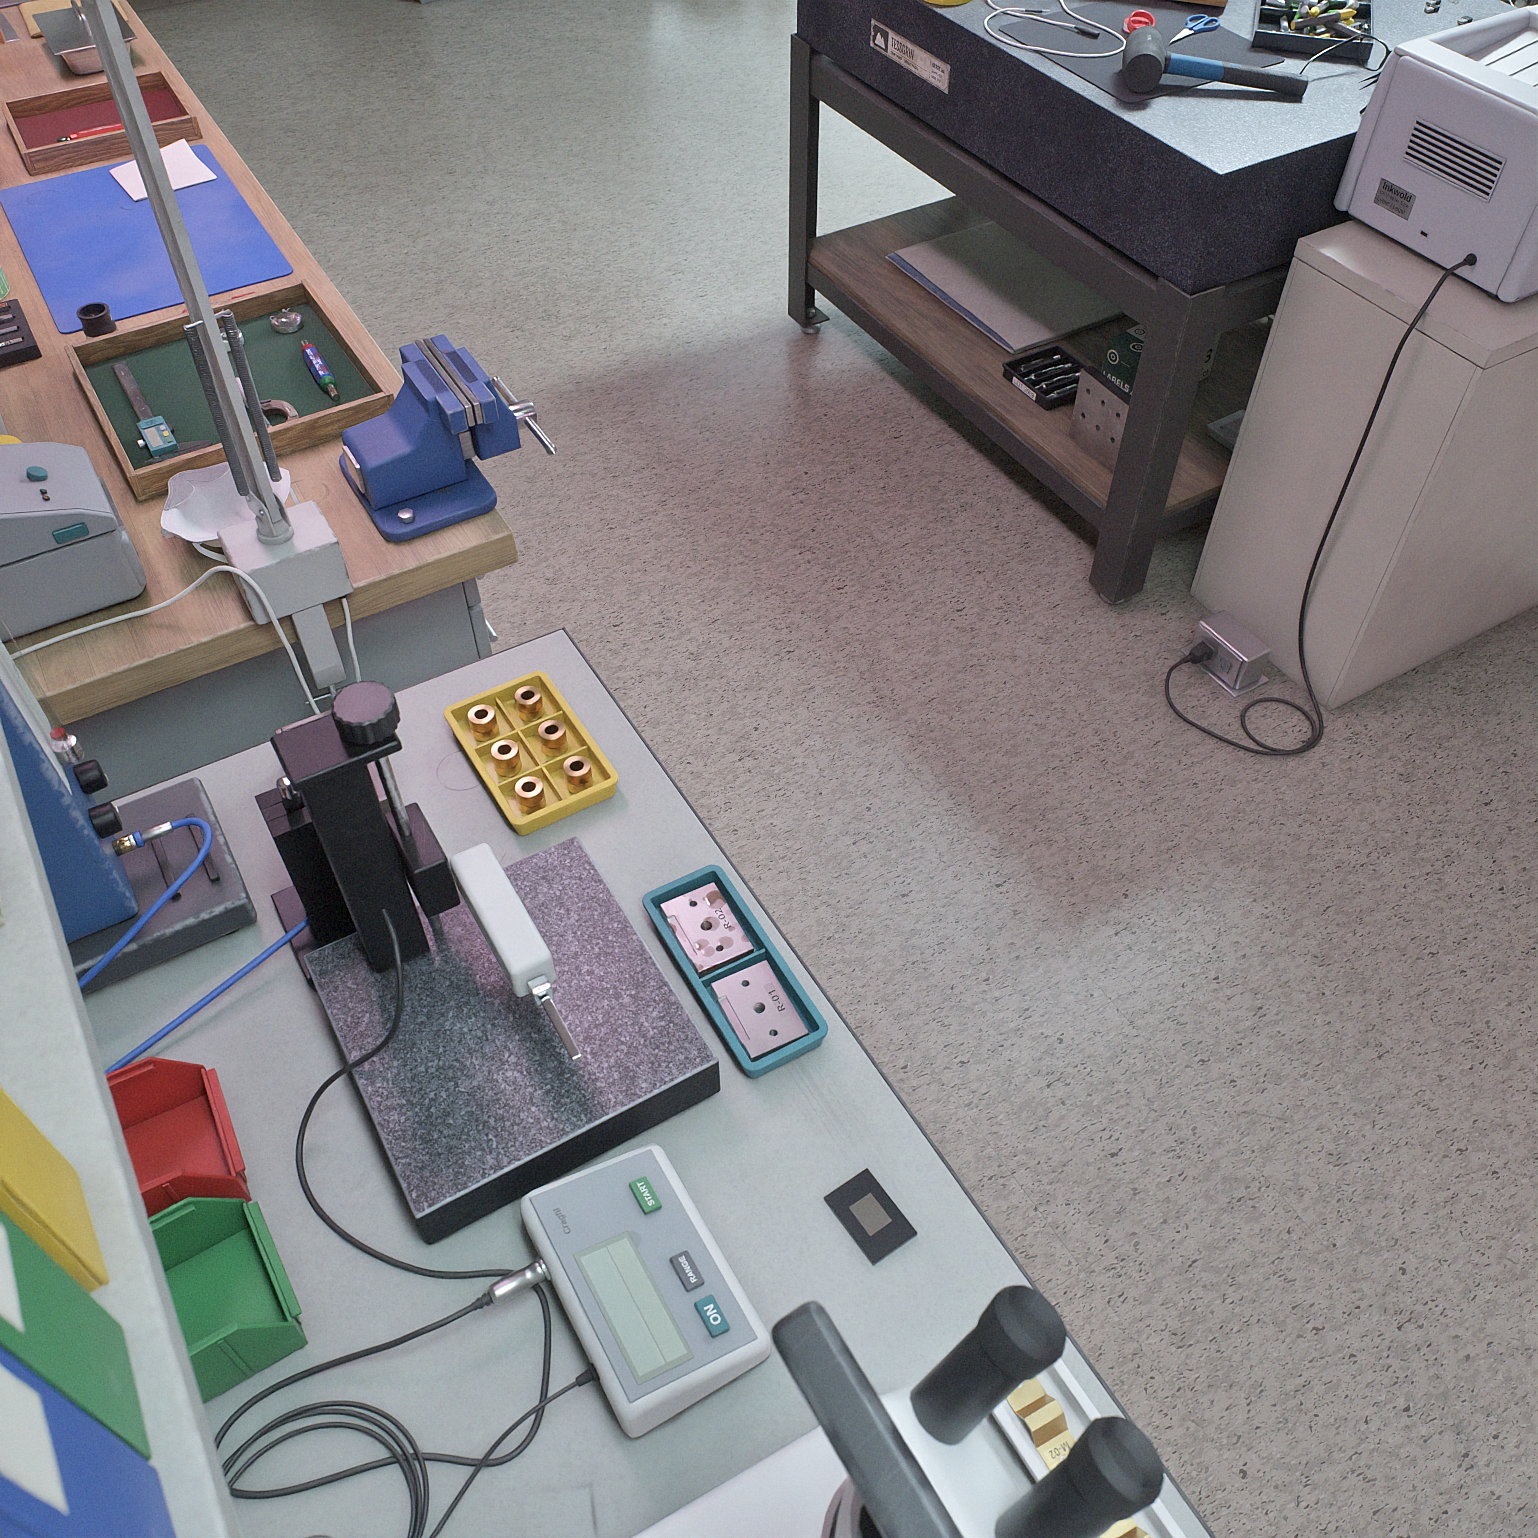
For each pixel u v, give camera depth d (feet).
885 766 7.924
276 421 5.107
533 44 14.836
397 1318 3.081
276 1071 3.492
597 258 11.789
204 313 3.662
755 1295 3.115
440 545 4.670
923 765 7.929
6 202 6.277
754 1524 2.701
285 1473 2.870
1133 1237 6.077
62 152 6.468
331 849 3.073
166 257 5.944
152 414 5.111
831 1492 2.738
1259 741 8.020
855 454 9.921
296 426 4.961
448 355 4.706
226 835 4.001
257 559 4.245
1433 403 6.741
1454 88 6.366
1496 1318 5.842
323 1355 3.028
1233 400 9.115
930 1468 1.962
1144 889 7.341
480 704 4.281
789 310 10.946
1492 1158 6.323
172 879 3.688
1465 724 8.142
